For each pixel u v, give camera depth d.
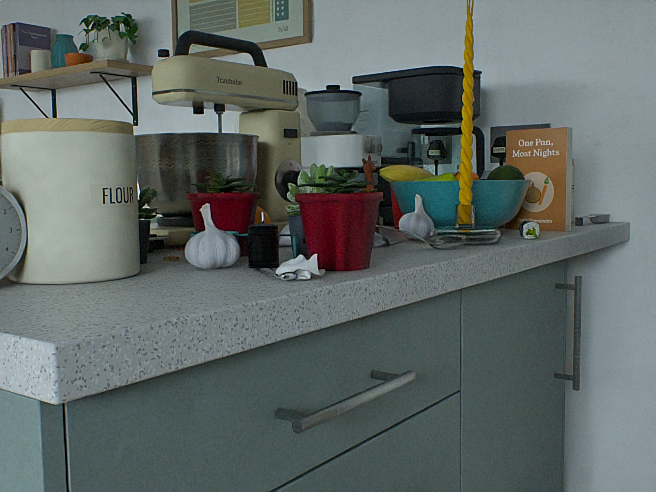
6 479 0.500
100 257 0.729
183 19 2.317
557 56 1.632
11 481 0.496
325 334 0.719
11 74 2.668
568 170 1.325
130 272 0.762
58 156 0.704
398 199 1.276
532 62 1.667
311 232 0.795
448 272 0.881
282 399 0.669
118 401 0.519
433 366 0.907
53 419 0.477
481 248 1.027
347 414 0.756
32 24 2.831
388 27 1.885
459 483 0.983
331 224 0.778
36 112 2.864
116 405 0.518
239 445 0.624
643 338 1.573
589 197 1.616
